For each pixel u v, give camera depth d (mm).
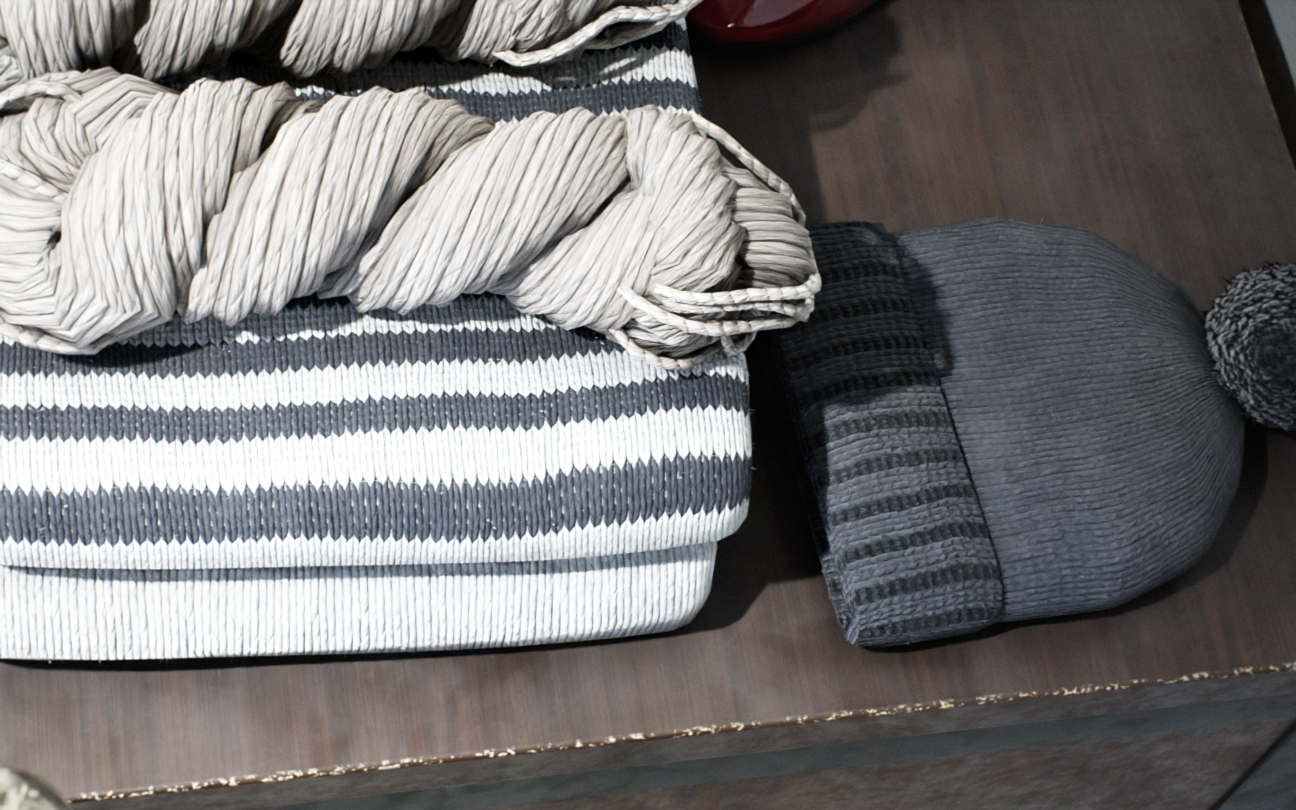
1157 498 996
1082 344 1026
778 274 885
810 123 1110
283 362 897
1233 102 1147
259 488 878
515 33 931
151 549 879
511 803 1016
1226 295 1043
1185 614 1016
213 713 942
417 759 944
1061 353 1023
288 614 921
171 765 930
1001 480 993
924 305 1030
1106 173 1118
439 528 888
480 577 928
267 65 945
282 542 884
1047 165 1116
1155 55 1155
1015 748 1069
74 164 858
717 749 984
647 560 935
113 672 945
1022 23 1154
